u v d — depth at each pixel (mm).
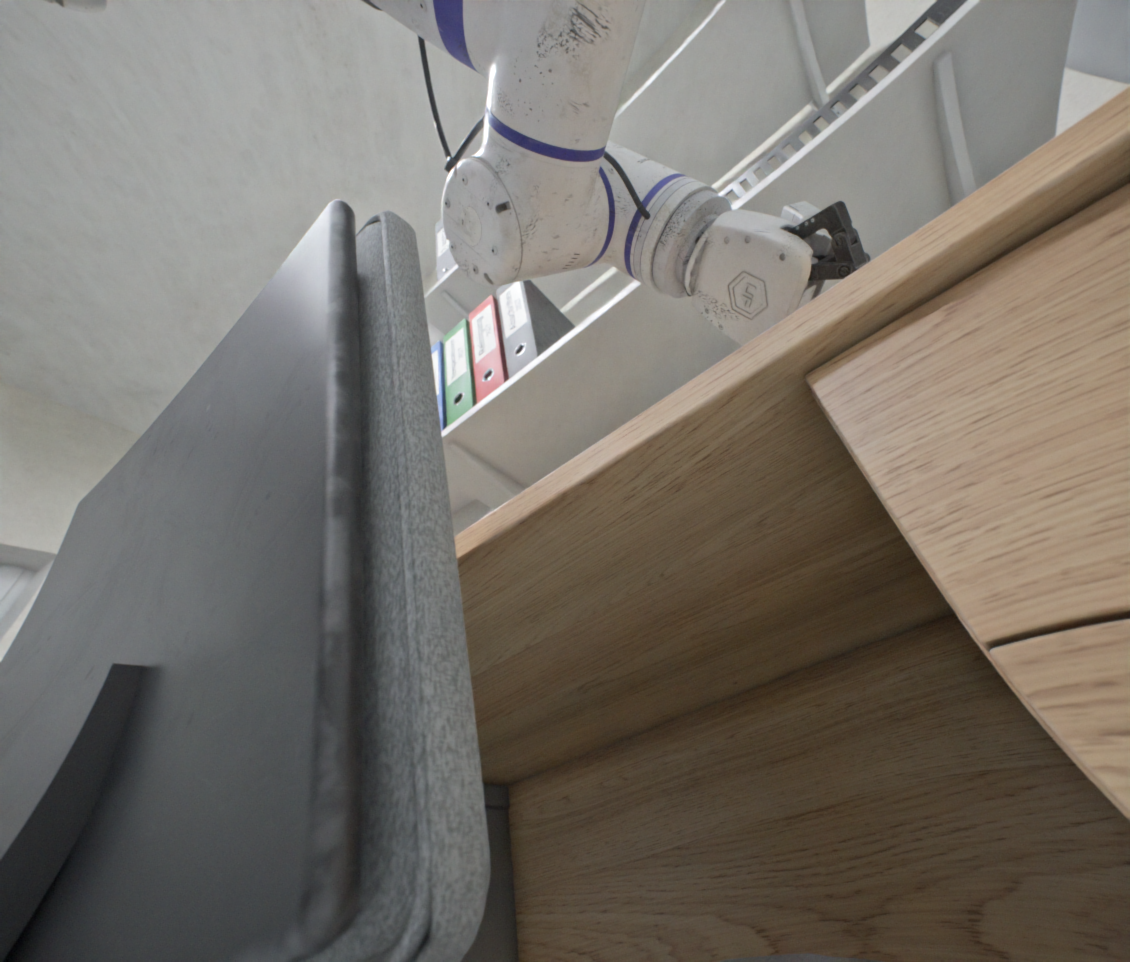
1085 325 270
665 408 373
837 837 634
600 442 397
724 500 433
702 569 505
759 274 498
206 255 2305
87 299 2394
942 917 575
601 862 775
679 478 405
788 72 1345
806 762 677
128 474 491
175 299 2419
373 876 195
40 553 2402
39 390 2669
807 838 649
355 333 325
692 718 779
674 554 480
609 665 630
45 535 2424
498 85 446
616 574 490
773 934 637
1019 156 979
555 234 508
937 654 646
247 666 245
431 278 2450
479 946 760
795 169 917
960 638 640
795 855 649
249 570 277
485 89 2027
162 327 2500
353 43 1909
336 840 181
